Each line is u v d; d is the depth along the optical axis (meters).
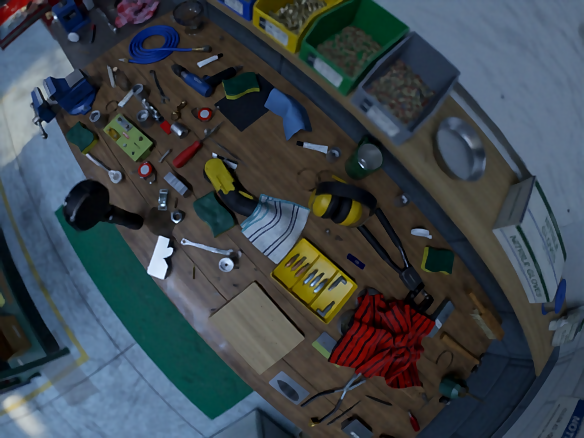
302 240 0.651
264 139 0.743
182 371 1.250
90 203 0.408
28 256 1.433
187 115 0.766
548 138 0.230
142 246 0.641
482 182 0.341
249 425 1.009
